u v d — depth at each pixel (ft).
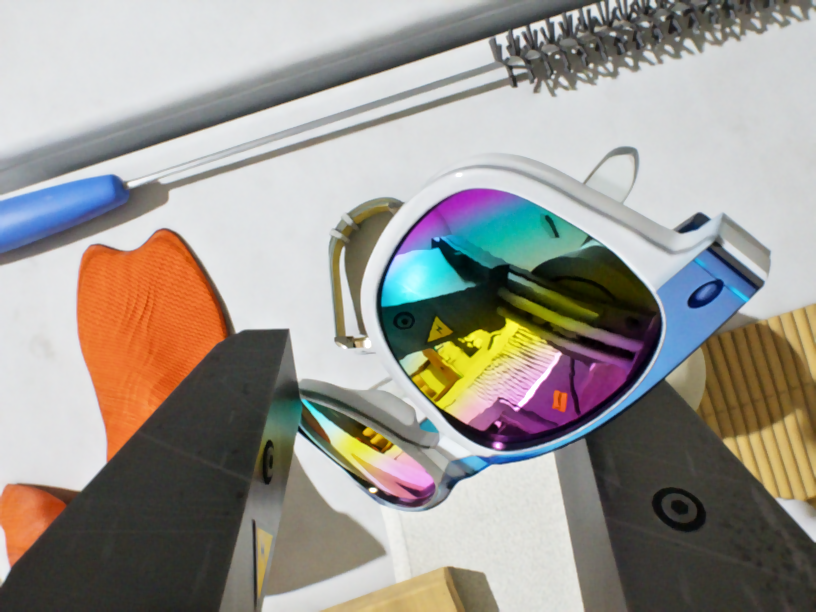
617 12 1.119
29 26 1.177
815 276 1.133
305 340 1.191
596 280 0.317
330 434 0.551
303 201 1.173
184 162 1.179
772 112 1.116
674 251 0.295
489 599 1.205
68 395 1.224
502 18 1.247
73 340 1.216
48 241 1.204
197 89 1.174
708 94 1.120
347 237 1.131
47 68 1.181
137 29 1.167
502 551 1.198
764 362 1.137
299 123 1.163
